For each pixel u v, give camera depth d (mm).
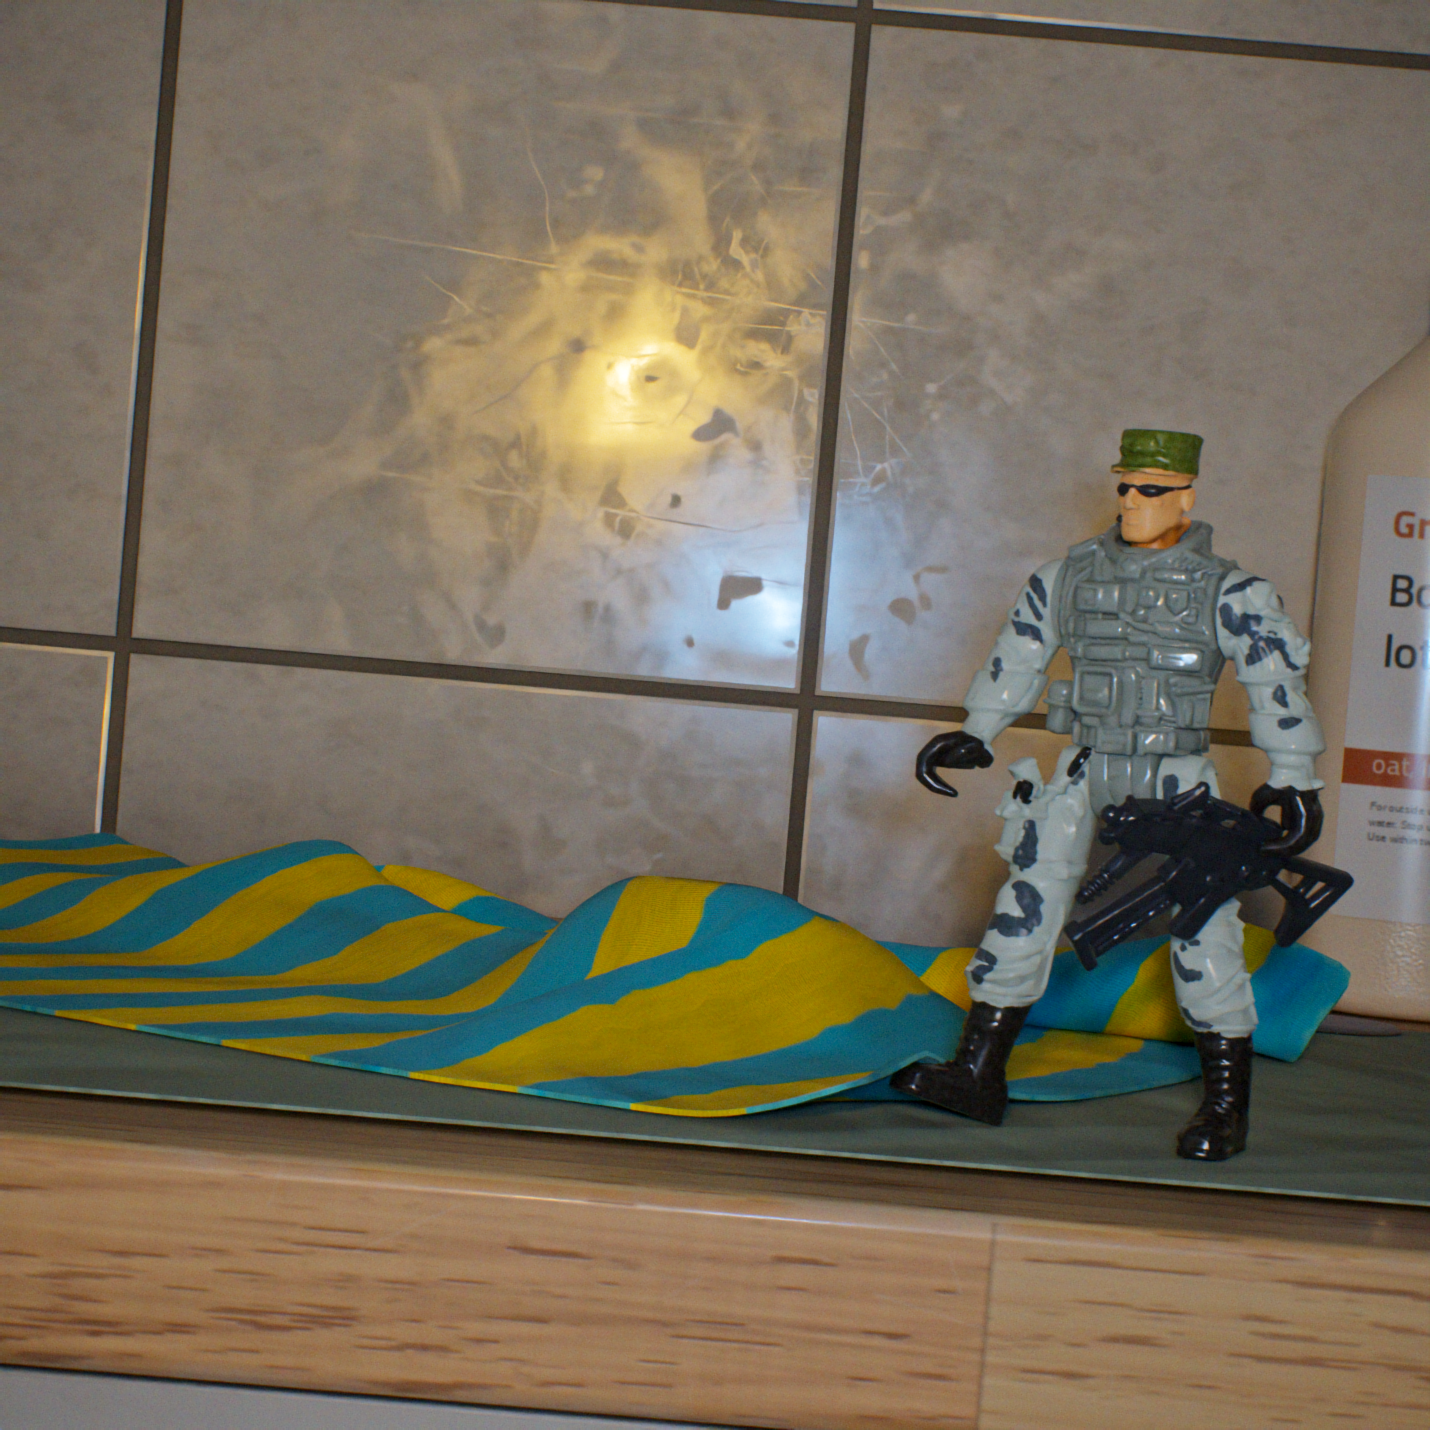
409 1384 487
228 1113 521
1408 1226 508
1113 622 552
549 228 904
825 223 904
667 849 907
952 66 903
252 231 905
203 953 700
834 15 904
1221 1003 550
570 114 904
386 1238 487
